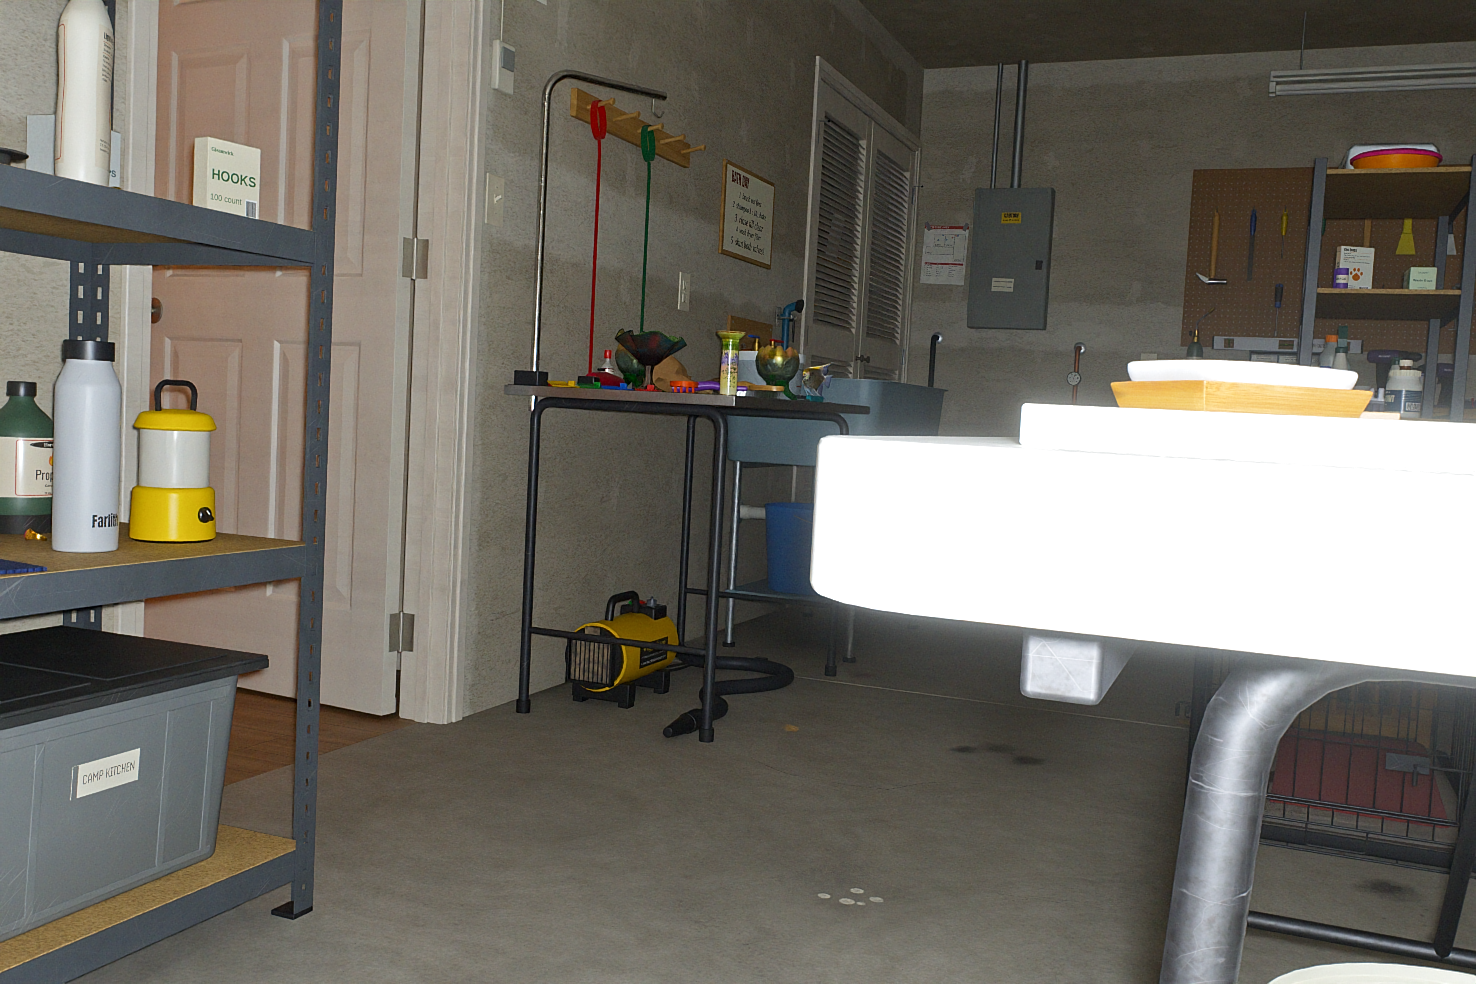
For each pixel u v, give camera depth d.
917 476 0.338
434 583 2.976
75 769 1.547
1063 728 3.270
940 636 4.573
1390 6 5.079
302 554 1.809
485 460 3.070
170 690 1.648
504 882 2.029
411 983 1.665
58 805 1.532
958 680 3.809
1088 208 6.072
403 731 2.904
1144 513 0.317
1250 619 0.308
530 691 3.336
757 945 1.841
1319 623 0.303
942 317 6.352
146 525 1.742
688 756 2.821
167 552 1.656
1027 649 0.389
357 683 3.015
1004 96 6.199
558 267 3.312
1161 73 5.928
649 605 3.432
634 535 3.817
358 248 2.984
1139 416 0.378
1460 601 0.292
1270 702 0.427
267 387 3.117
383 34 2.918
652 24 3.688
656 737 2.969
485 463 3.071
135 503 1.752
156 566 1.573
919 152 6.321
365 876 2.024
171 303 3.259
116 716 1.593
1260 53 5.768
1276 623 0.306
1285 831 2.413
